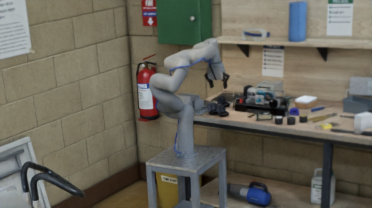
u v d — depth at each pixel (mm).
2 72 3681
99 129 4485
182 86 4369
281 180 4095
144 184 4874
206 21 3966
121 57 4525
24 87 3840
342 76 3540
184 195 3810
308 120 3312
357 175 3719
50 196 4214
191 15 3929
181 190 3782
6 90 3731
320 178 3613
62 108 4141
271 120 3385
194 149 3544
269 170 4130
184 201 3732
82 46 4178
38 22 3827
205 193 3993
